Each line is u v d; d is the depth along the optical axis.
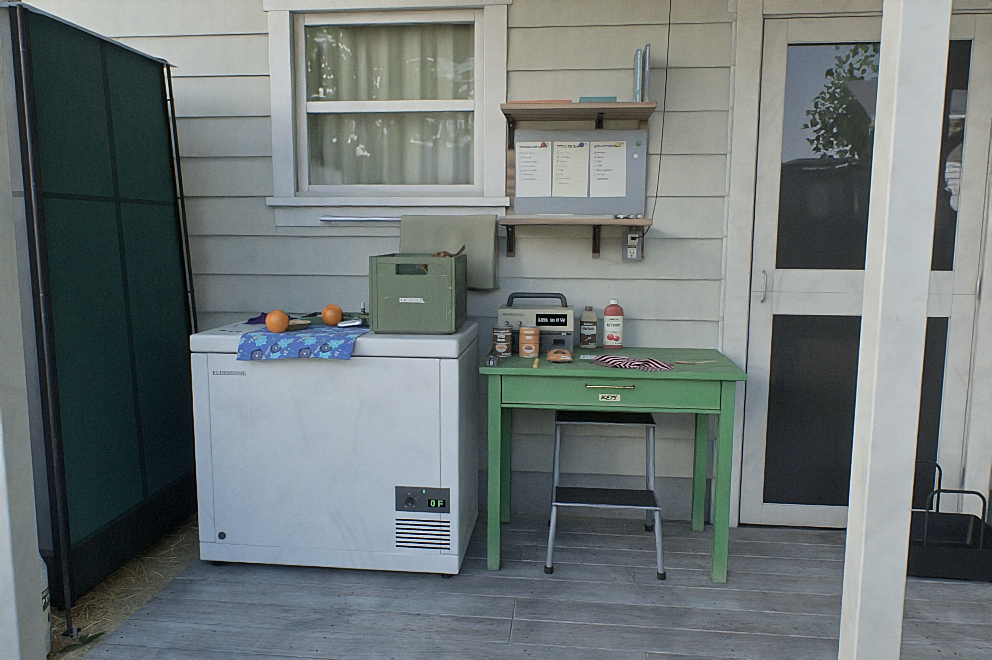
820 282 3.004
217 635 2.283
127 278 2.683
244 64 3.150
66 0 3.206
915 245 1.448
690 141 2.995
